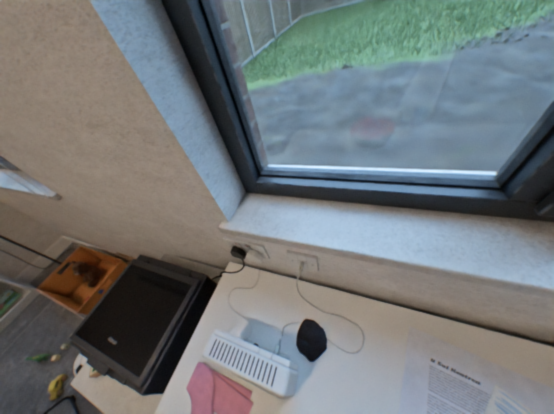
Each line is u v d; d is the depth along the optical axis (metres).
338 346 0.509
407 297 0.538
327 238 0.451
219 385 0.509
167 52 0.330
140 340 0.628
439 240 0.392
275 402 0.470
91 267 1.738
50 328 1.587
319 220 0.488
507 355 0.435
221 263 0.899
